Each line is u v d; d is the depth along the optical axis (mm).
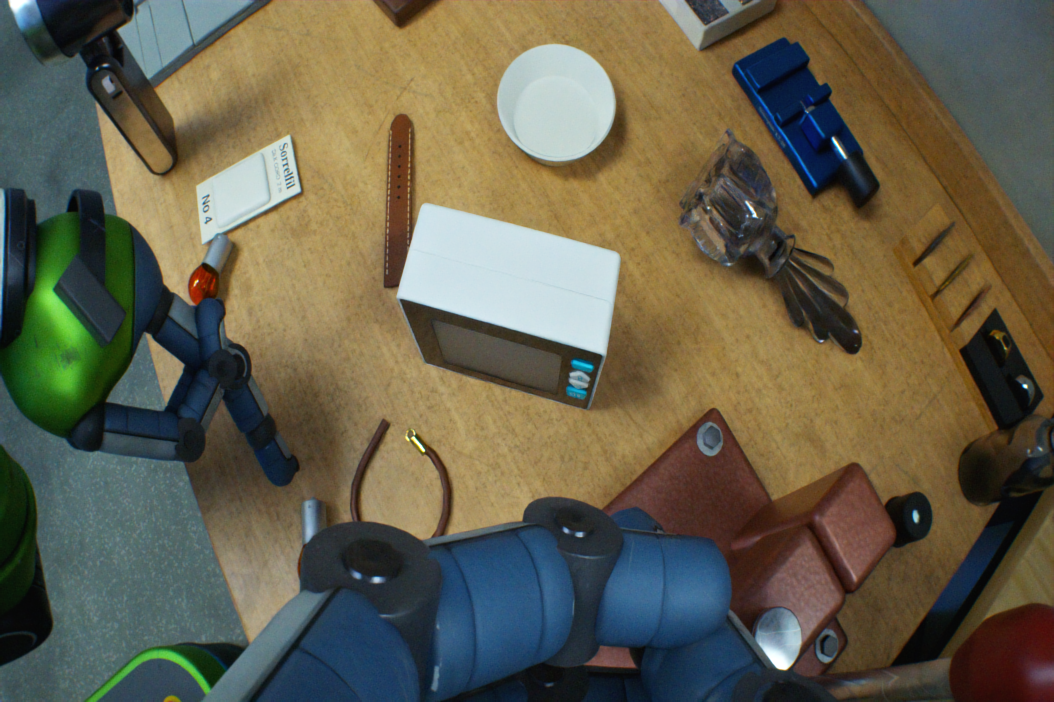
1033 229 366
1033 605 103
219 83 447
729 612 94
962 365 356
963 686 112
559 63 423
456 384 370
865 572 208
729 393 364
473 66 440
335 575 64
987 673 104
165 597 1068
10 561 302
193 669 795
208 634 1049
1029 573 300
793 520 235
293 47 454
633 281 387
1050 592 296
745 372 368
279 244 401
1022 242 350
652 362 371
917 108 397
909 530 278
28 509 321
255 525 347
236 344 289
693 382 367
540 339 287
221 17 455
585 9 455
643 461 354
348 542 70
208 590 1074
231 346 286
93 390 214
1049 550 304
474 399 367
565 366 308
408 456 358
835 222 397
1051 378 358
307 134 427
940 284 358
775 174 409
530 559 78
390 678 55
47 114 1455
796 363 368
